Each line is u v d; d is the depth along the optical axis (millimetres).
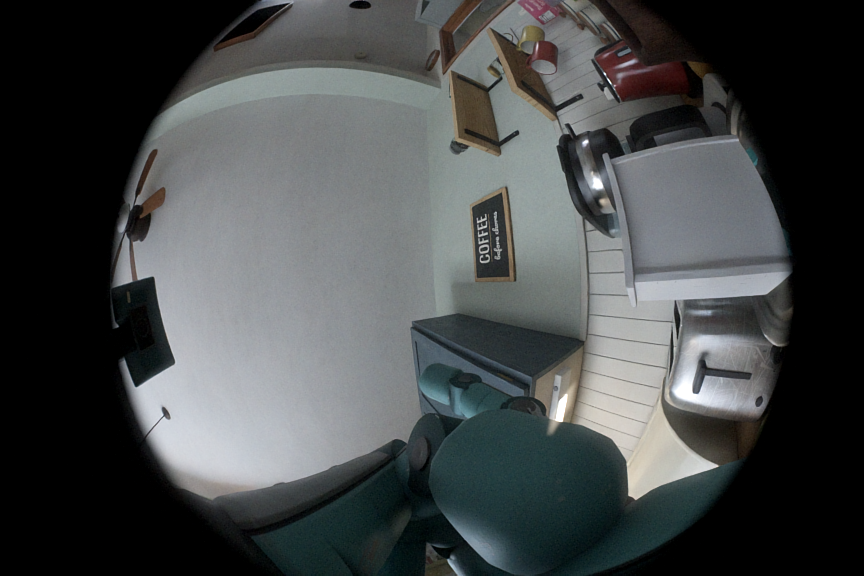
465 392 83
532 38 251
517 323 786
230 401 620
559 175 544
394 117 1207
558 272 607
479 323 893
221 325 654
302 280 974
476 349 578
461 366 586
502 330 750
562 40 289
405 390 1322
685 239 55
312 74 633
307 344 984
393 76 903
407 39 1130
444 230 1246
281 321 899
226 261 680
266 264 844
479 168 889
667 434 130
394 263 1281
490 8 975
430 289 1423
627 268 81
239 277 740
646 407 315
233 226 691
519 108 605
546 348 519
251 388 739
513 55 379
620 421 379
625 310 407
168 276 354
